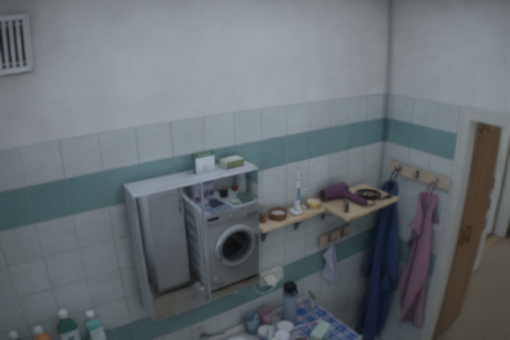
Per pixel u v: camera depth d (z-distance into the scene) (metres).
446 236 2.064
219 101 1.650
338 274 2.451
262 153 1.847
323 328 1.945
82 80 1.313
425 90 2.027
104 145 1.420
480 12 1.647
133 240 1.543
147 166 1.541
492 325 2.955
